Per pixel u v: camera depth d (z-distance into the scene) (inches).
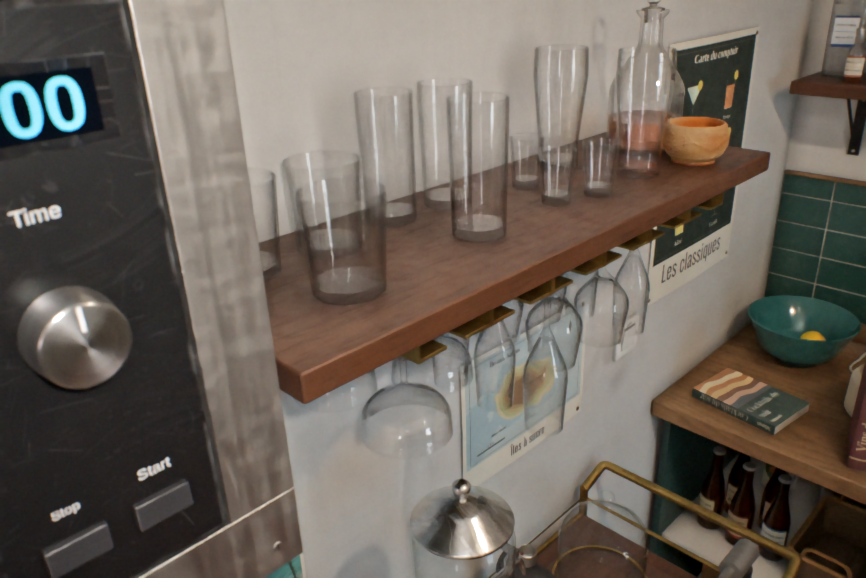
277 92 30.21
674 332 65.54
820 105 69.85
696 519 75.18
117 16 11.95
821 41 68.04
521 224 32.27
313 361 21.83
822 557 69.55
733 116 61.64
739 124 62.93
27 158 11.57
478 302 26.26
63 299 12.05
